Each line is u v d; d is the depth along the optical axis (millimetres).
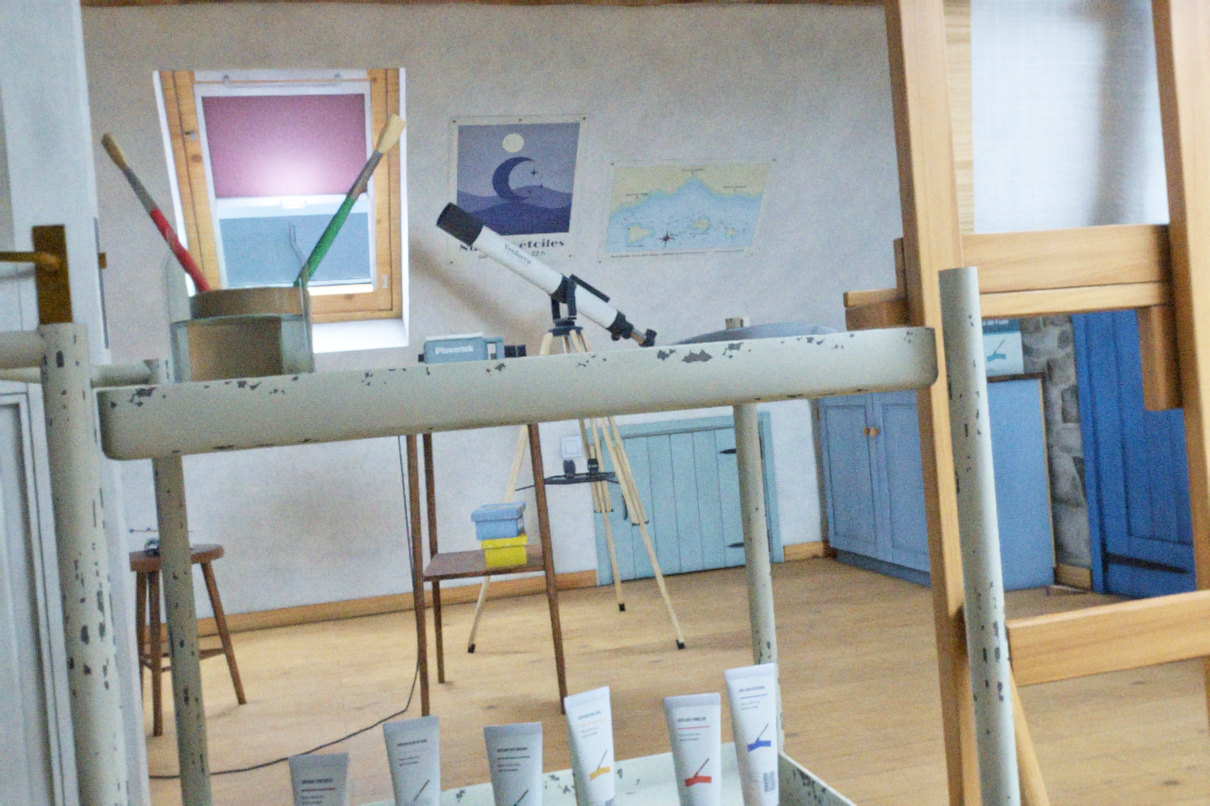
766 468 4943
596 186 4013
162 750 2888
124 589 1567
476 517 2962
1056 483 3999
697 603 4204
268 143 3818
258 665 3781
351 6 3386
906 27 898
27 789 1551
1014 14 984
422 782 784
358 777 2547
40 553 1551
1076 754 2311
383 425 579
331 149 3887
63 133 1555
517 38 3578
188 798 873
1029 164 1002
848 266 4549
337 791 721
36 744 1559
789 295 4577
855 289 4642
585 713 817
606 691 831
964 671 905
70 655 533
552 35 3599
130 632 1577
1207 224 967
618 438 3670
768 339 632
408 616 4429
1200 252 965
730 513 4912
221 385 560
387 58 3520
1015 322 4035
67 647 535
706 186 4125
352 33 3441
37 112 1549
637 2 3506
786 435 4979
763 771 841
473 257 4086
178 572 872
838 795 844
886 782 2245
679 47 3733
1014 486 3969
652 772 966
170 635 872
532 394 598
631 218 4139
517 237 4074
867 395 4413
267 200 3940
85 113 1576
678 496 4855
